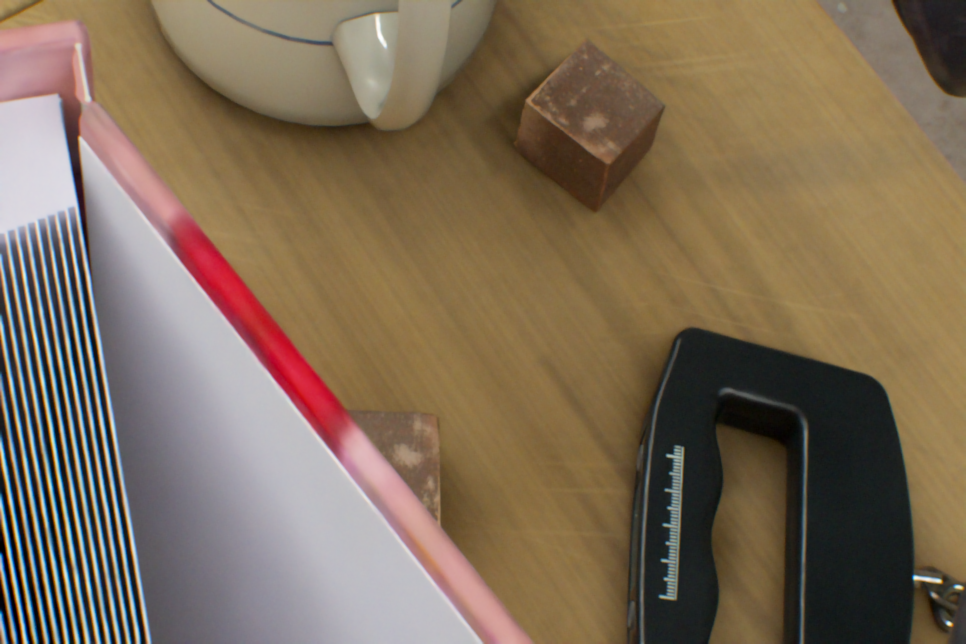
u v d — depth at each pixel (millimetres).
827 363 608
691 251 641
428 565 251
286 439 269
